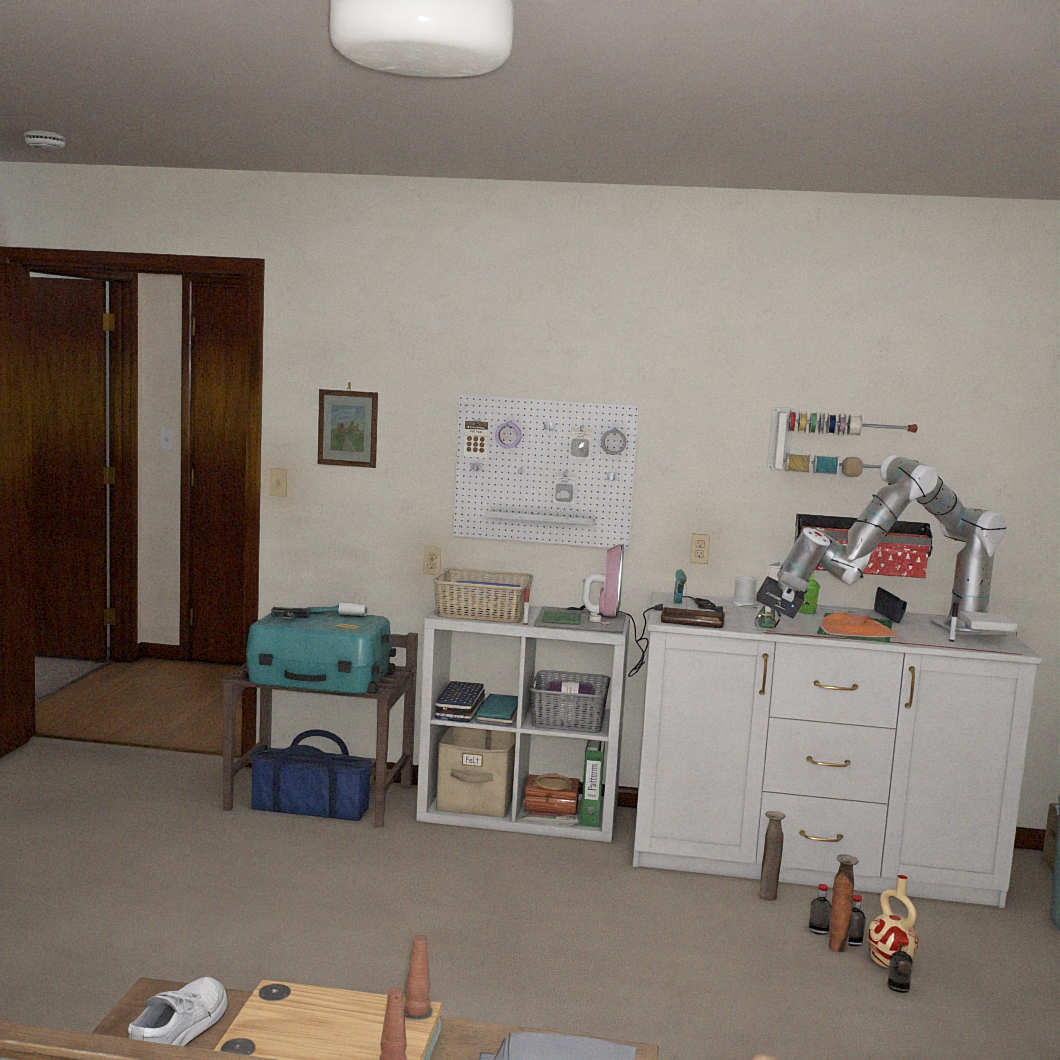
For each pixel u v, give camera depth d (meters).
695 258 4.349
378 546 4.686
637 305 4.404
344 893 3.837
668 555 4.529
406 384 4.571
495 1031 2.330
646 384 4.443
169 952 3.417
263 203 4.543
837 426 4.369
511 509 4.566
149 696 5.756
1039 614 4.370
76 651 6.296
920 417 4.323
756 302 4.343
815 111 2.891
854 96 2.705
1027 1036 3.228
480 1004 3.237
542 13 2.169
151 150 4.148
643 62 2.495
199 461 6.229
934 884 4.022
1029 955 3.677
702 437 4.444
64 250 4.667
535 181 4.388
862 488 4.390
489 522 4.585
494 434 4.531
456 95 2.935
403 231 4.484
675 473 4.478
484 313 4.488
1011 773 3.897
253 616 4.789
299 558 4.739
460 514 4.597
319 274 4.554
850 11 2.052
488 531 4.591
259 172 4.527
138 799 4.503
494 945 3.558
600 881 4.025
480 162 4.008
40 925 3.529
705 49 2.361
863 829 3.995
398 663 4.748
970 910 3.960
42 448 6.148
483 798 4.422
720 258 4.337
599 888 3.972
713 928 3.738
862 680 3.920
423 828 4.380
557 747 4.708
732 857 4.074
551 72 2.632
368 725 4.806
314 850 4.143
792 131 3.161
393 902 3.794
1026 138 3.081
